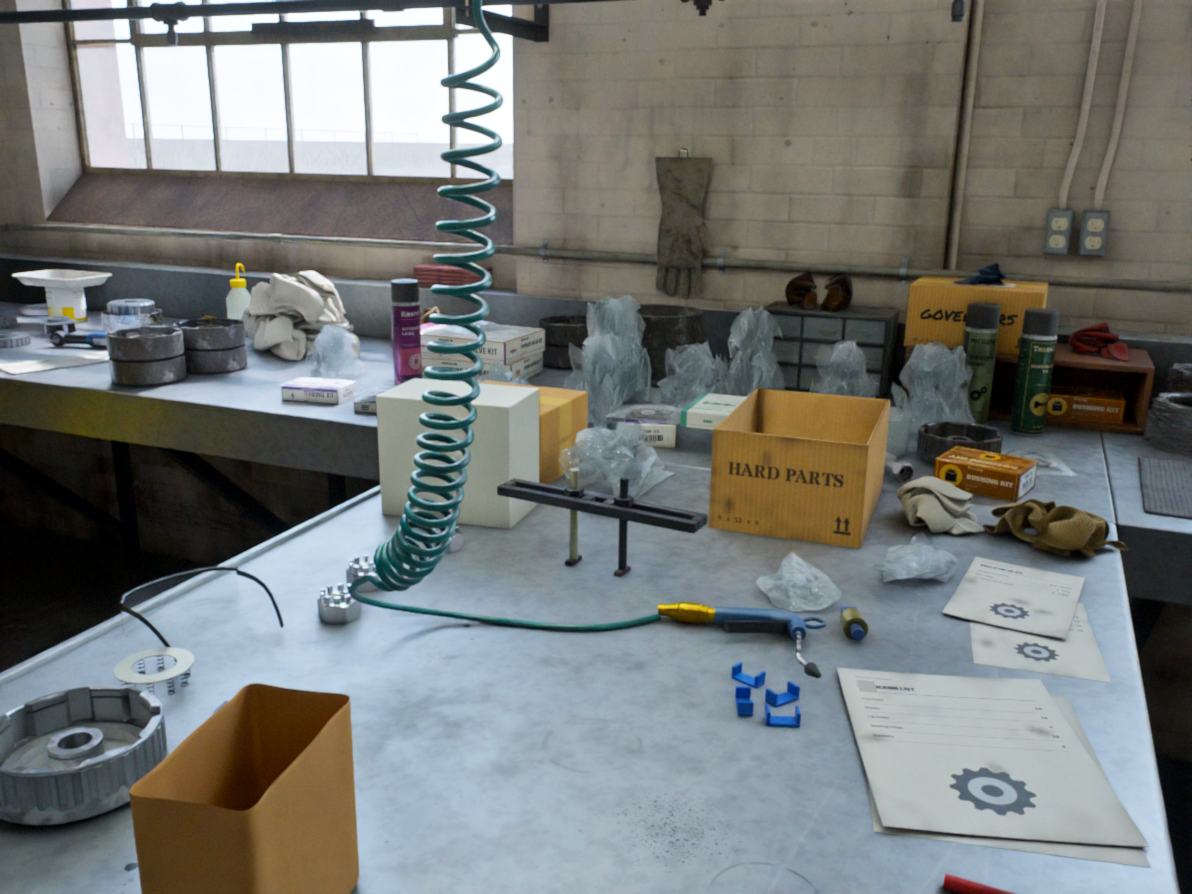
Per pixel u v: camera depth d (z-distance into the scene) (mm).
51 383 2477
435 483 1587
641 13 2601
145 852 668
